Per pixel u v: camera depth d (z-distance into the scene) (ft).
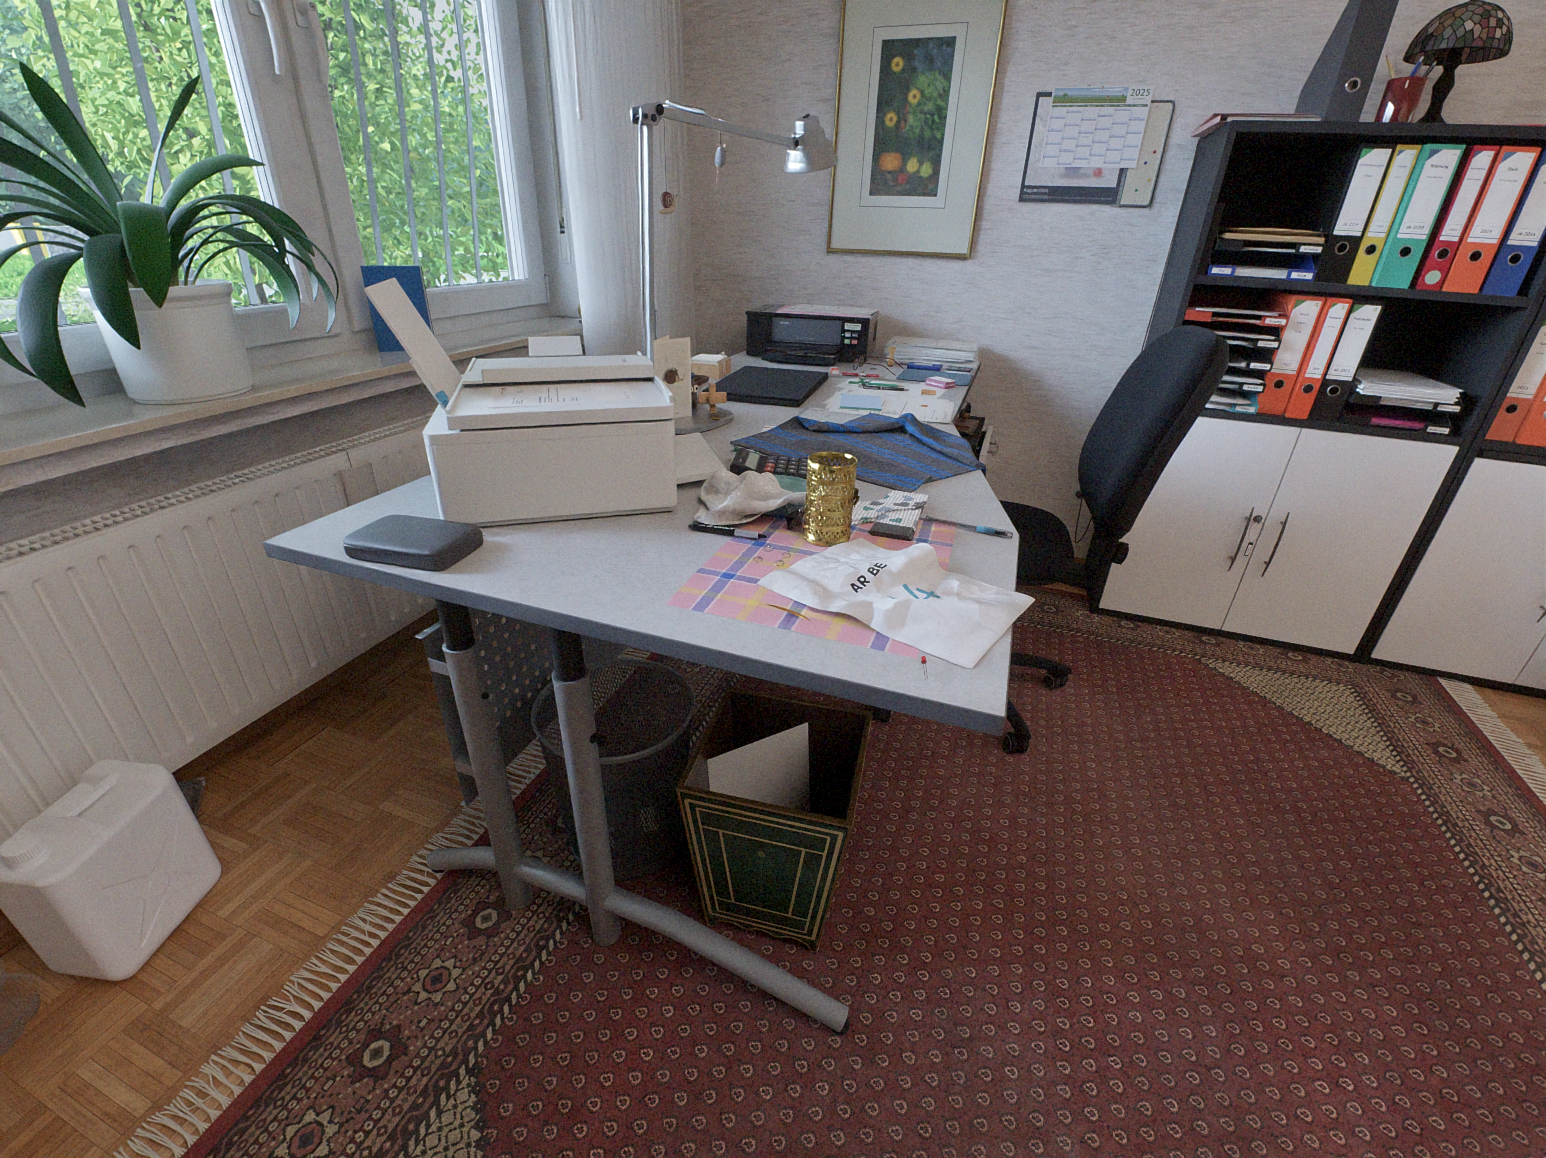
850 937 4.023
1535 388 5.432
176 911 3.860
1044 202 7.107
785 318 7.466
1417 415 6.219
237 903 4.118
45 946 3.438
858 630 2.491
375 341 6.245
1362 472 6.062
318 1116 3.107
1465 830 4.820
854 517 3.370
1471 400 5.675
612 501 3.335
